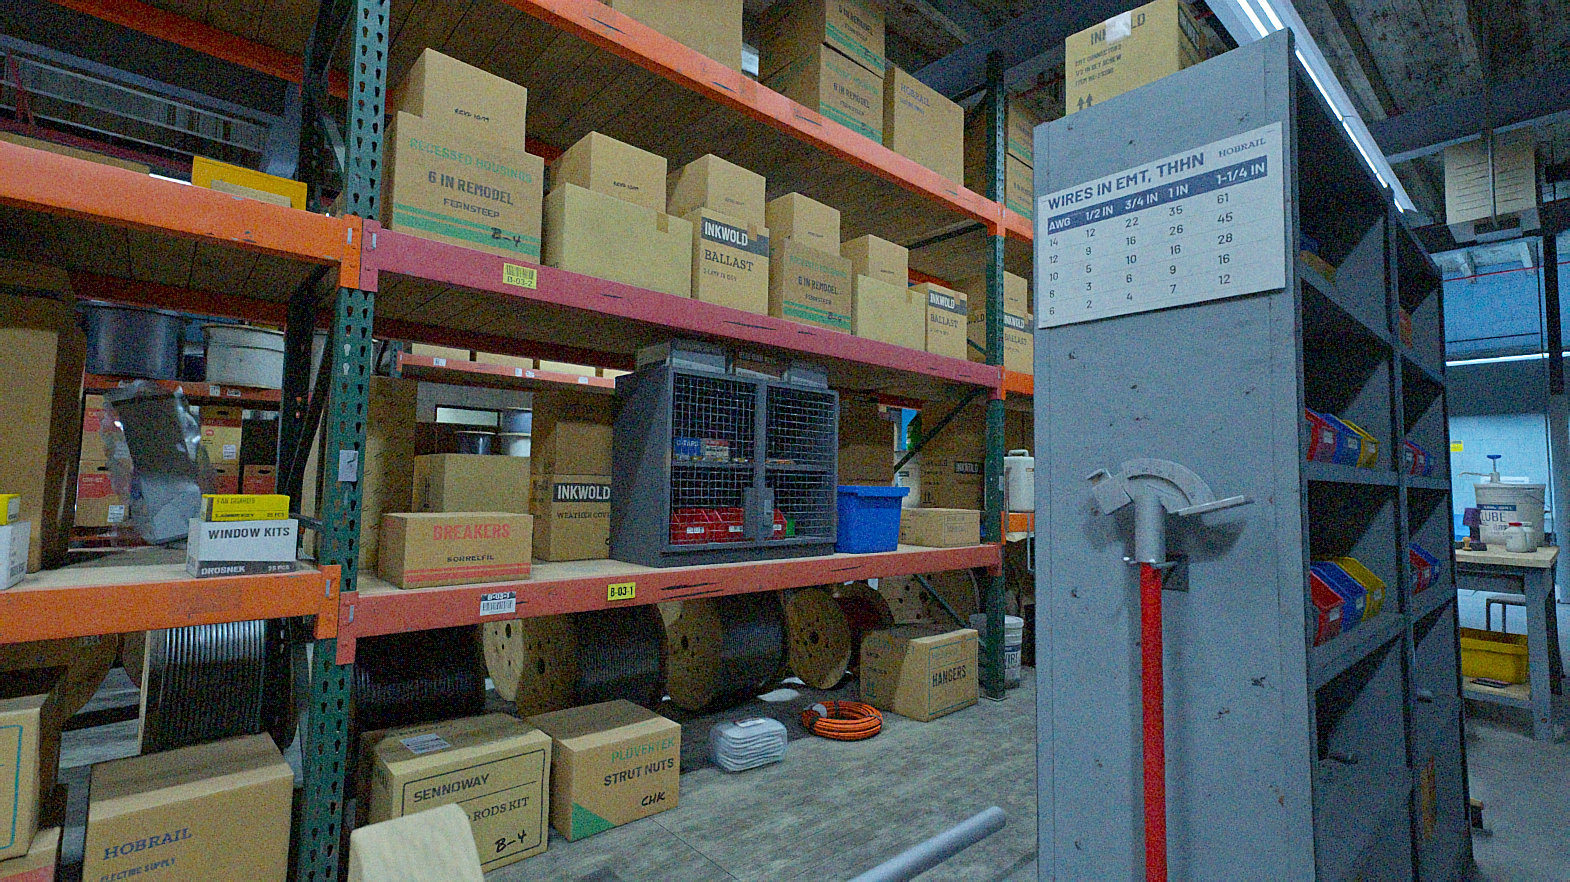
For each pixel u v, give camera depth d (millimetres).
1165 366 1297
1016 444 4703
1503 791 2809
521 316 2749
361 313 1881
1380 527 1762
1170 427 1284
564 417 2763
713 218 2731
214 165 2097
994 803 2575
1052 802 1405
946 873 2105
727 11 2801
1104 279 1384
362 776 2177
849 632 3801
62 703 1755
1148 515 1226
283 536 1780
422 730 2271
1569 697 4167
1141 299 1329
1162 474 1219
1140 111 1360
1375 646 1469
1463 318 11294
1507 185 4809
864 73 3343
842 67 3244
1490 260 10900
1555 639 4259
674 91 2844
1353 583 1586
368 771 2125
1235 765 1180
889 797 2605
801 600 4082
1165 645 1269
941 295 3703
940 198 3659
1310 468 1188
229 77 5863
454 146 2094
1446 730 2055
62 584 1545
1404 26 5512
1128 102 1378
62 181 1522
